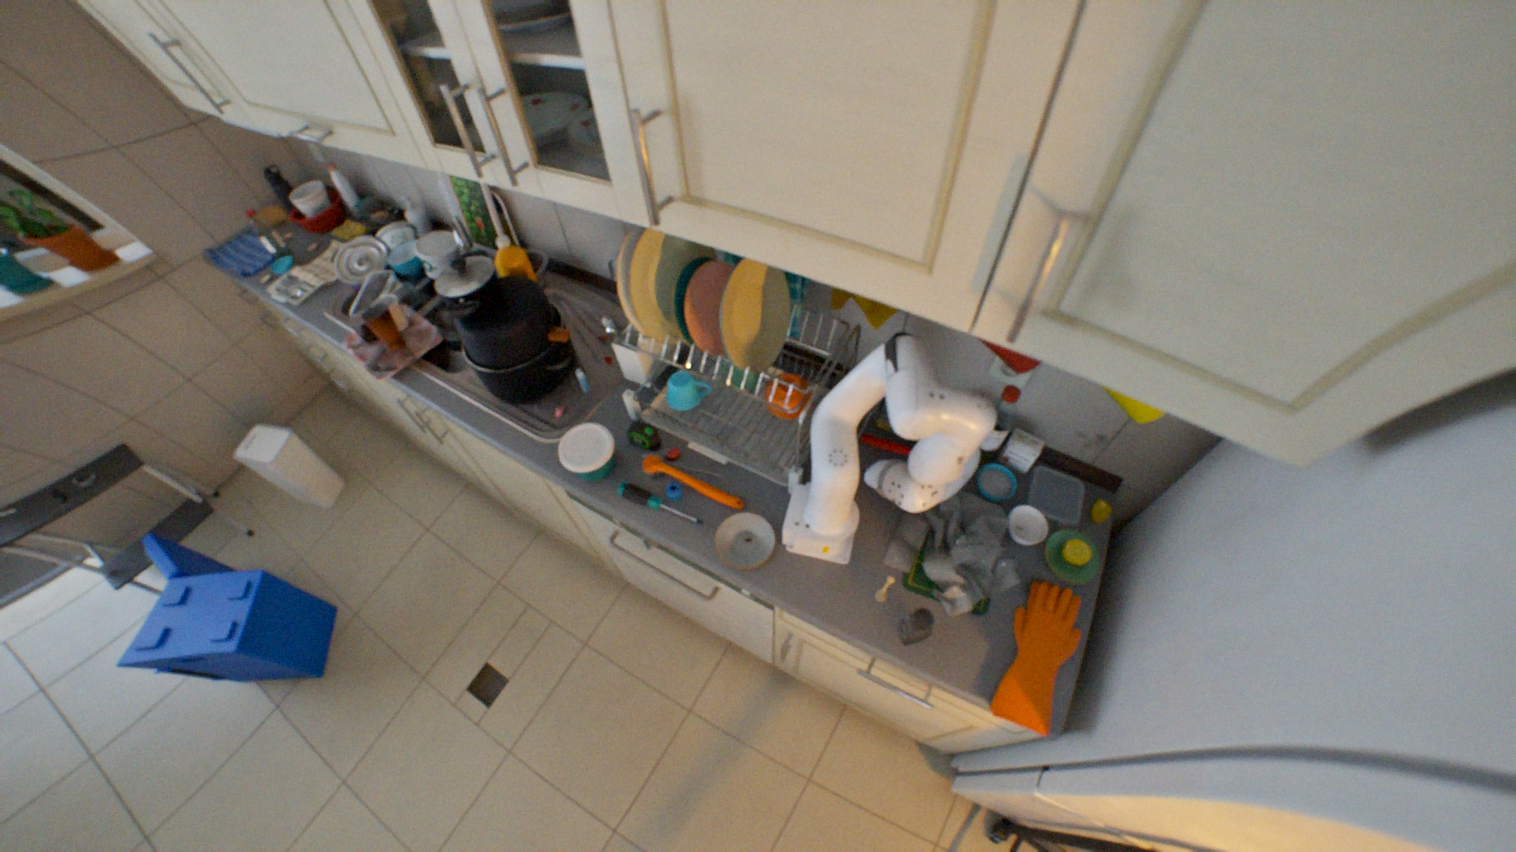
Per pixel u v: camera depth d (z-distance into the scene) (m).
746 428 1.257
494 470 1.627
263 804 1.496
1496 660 0.364
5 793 1.566
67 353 1.677
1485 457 0.417
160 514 2.074
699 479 1.186
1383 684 0.410
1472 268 0.344
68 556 2.061
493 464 1.563
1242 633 0.591
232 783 1.532
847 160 0.567
